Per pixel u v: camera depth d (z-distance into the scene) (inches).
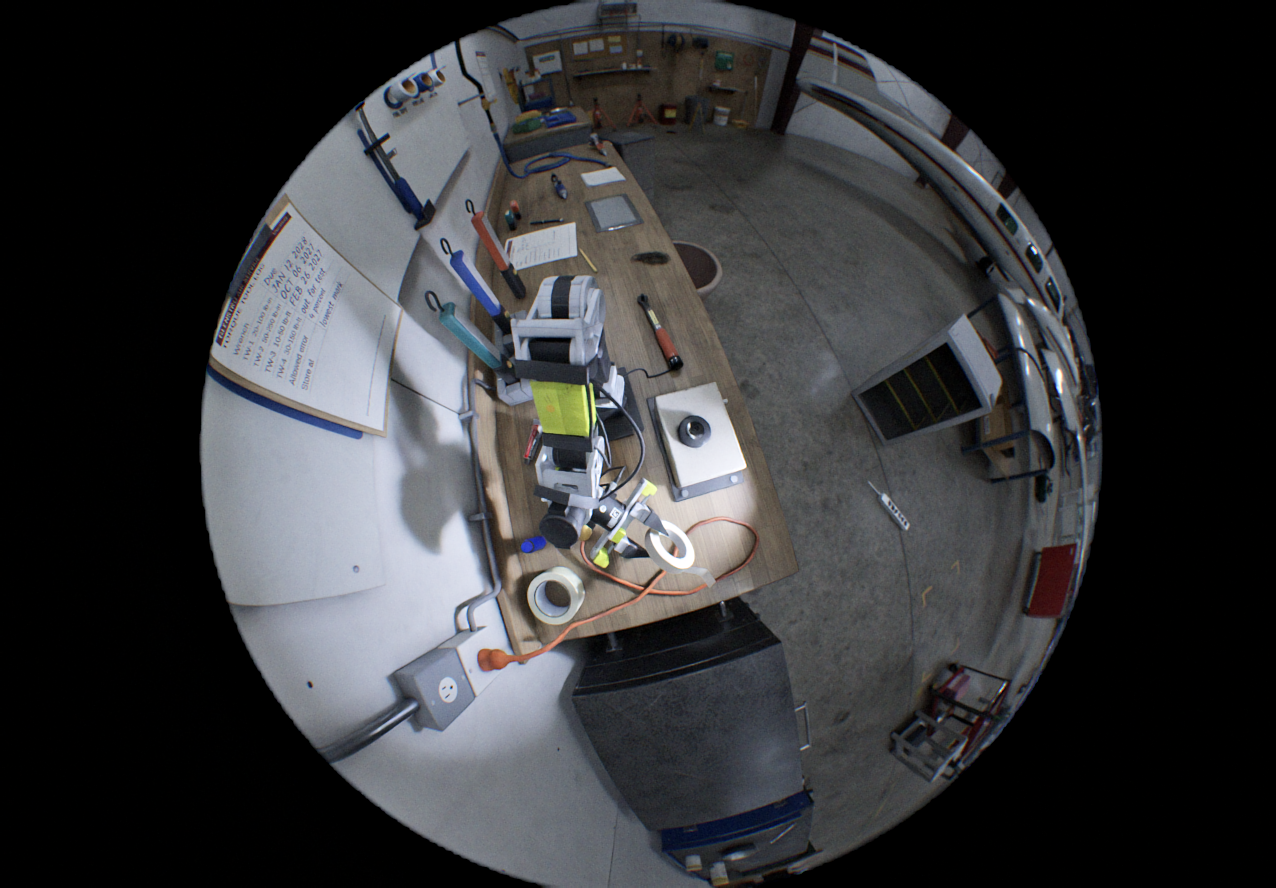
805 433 60.94
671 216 79.59
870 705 42.94
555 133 35.59
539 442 23.22
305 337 4.97
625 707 16.82
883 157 119.18
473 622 12.24
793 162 99.71
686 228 77.80
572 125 34.75
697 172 89.55
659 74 73.52
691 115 103.02
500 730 10.42
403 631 8.33
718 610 26.31
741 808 12.64
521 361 9.75
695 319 26.20
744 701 16.81
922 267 81.17
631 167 50.89
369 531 8.03
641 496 22.15
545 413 11.86
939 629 46.72
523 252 29.02
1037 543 47.26
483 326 24.17
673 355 23.72
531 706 14.63
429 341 16.07
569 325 8.99
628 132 45.39
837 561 53.81
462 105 14.00
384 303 9.83
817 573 53.34
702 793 13.82
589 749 18.00
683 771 14.85
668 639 24.35
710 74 72.92
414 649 8.41
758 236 77.64
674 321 26.12
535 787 8.94
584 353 9.74
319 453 6.14
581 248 28.96
